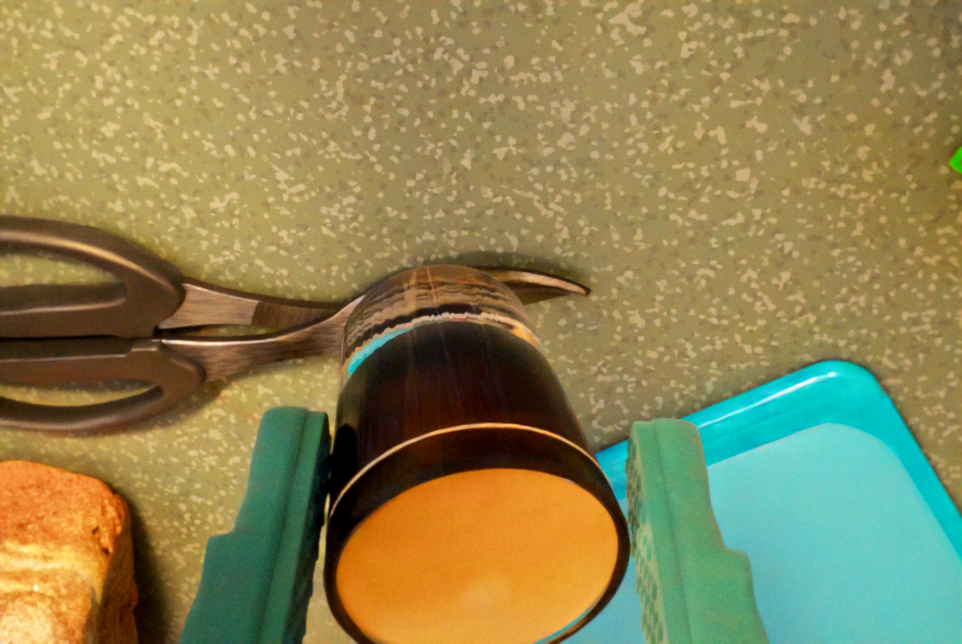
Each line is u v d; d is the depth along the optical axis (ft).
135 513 1.813
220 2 1.313
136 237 1.515
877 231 1.345
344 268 1.491
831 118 1.277
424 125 1.359
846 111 1.270
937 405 1.467
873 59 1.233
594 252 1.420
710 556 0.647
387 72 1.329
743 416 1.486
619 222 1.391
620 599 1.723
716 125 1.303
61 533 1.648
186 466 1.737
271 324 1.527
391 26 1.297
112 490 1.792
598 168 1.355
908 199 1.317
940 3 1.190
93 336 1.586
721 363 1.483
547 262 1.438
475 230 1.429
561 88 1.307
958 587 1.609
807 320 1.427
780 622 1.698
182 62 1.362
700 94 1.285
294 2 1.299
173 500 1.783
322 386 1.608
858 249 1.362
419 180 1.401
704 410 1.513
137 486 1.778
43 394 1.700
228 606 0.611
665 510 0.681
